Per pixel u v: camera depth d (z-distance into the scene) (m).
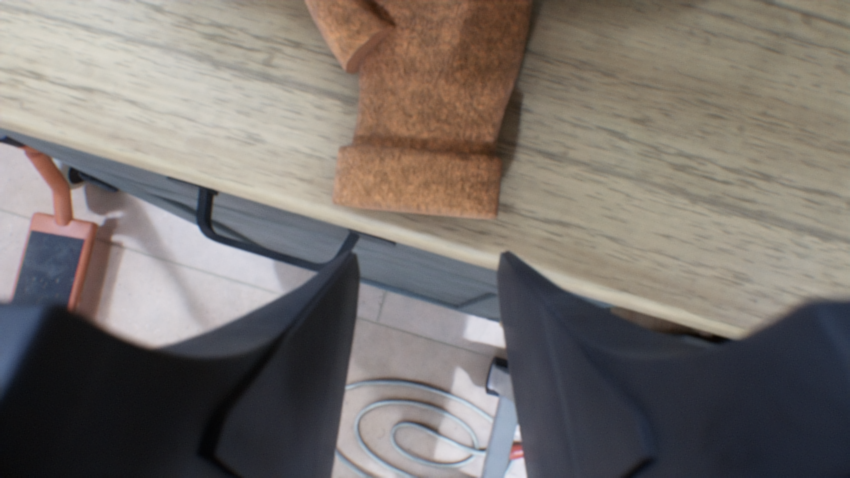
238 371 0.065
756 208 0.228
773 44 0.241
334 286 0.114
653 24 0.242
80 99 0.232
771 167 0.232
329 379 0.113
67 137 0.232
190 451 0.053
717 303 0.222
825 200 0.229
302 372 0.091
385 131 0.214
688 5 0.244
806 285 0.223
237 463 0.063
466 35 0.217
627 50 0.239
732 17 0.243
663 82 0.237
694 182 0.230
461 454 0.972
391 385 0.990
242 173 0.228
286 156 0.229
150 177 0.369
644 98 0.236
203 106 0.233
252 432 0.067
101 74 0.234
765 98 0.237
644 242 0.225
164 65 0.235
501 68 0.215
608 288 0.223
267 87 0.234
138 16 0.239
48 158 0.843
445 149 0.210
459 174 0.204
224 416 0.058
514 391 0.129
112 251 1.024
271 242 0.724
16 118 0.231
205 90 0.234
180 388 0.050
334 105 0.233
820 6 0.245
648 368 0.056
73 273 0.937
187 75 0.235
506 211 0.227
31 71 0.234
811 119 0.235
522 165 0.230
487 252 0.224
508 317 0.132
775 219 0.228
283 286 1.017
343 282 0.124
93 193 1.042
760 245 0.226
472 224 0.226
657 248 0.225
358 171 0.210
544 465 0.101
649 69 0.238
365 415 0.981
